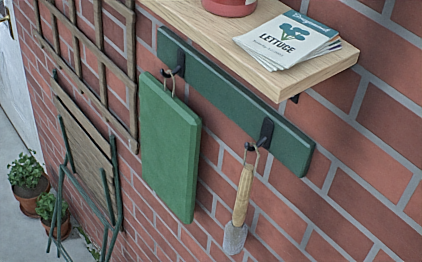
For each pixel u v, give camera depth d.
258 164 0.804
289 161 0.707
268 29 0.530
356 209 0.652
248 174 0.750
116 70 1.069
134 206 1.414
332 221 0.705
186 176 0.921
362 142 0.595
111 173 1.372
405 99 0.515
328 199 0.693
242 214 0.817
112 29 1.052
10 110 2.548
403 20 0.476
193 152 0.871
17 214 2.209
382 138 0.565
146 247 1.489
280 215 0.812
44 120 1.928
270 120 0.701
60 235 1.970
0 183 2.339
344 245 0.703
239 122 0.771
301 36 0.525
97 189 1.619
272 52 0.495
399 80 0.512
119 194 1.454
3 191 2.303
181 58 0.829
